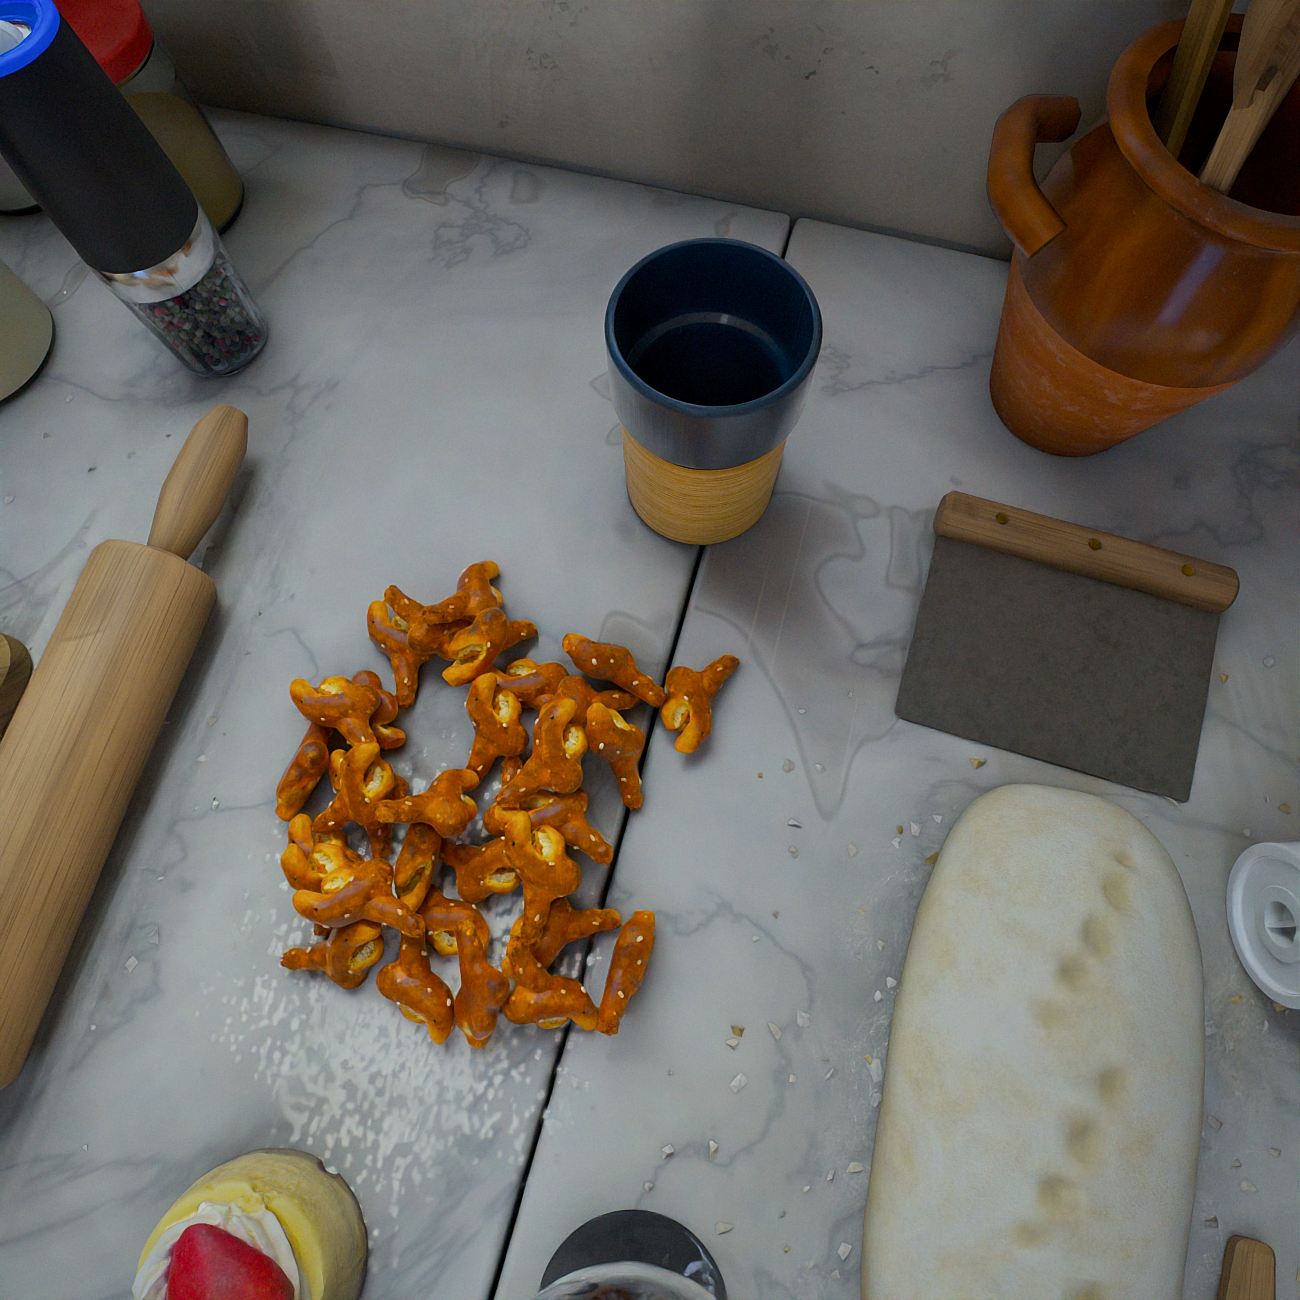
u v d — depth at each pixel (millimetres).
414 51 447
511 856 329
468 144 500
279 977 353
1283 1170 325
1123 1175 279
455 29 428
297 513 420
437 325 455
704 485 348
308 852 355
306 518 419
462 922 340
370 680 378
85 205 329
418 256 469
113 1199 327
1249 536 411
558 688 372
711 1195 326
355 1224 316
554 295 460
